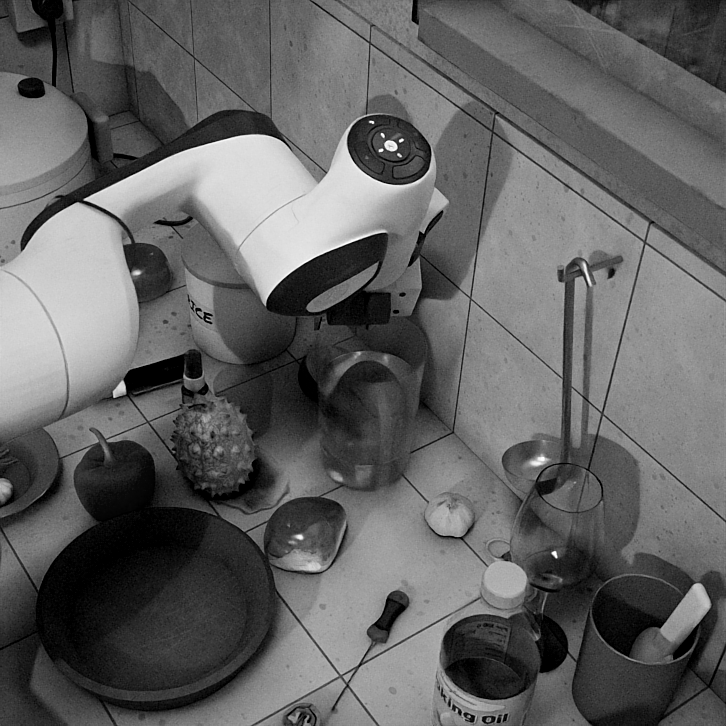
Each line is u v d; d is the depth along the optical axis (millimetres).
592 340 1084
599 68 1021
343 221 918
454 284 1247
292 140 1438
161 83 1717
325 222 916
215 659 1104
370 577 1208
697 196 890
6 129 1394
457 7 1098
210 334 1414
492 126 1094
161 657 1103
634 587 1077
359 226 926
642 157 924
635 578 1069
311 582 1201
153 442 1337
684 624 1029
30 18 1644
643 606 1091
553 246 1082
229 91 1536
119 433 1345
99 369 778
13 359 730
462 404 1324
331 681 1116
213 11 1491
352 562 1222
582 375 1116
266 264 924
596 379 1100
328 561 1199
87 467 1221
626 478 1116
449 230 1218
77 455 1318
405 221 956
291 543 1179
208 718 1083
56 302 758
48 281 766
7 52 1689
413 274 1108
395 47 1180
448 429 1370
